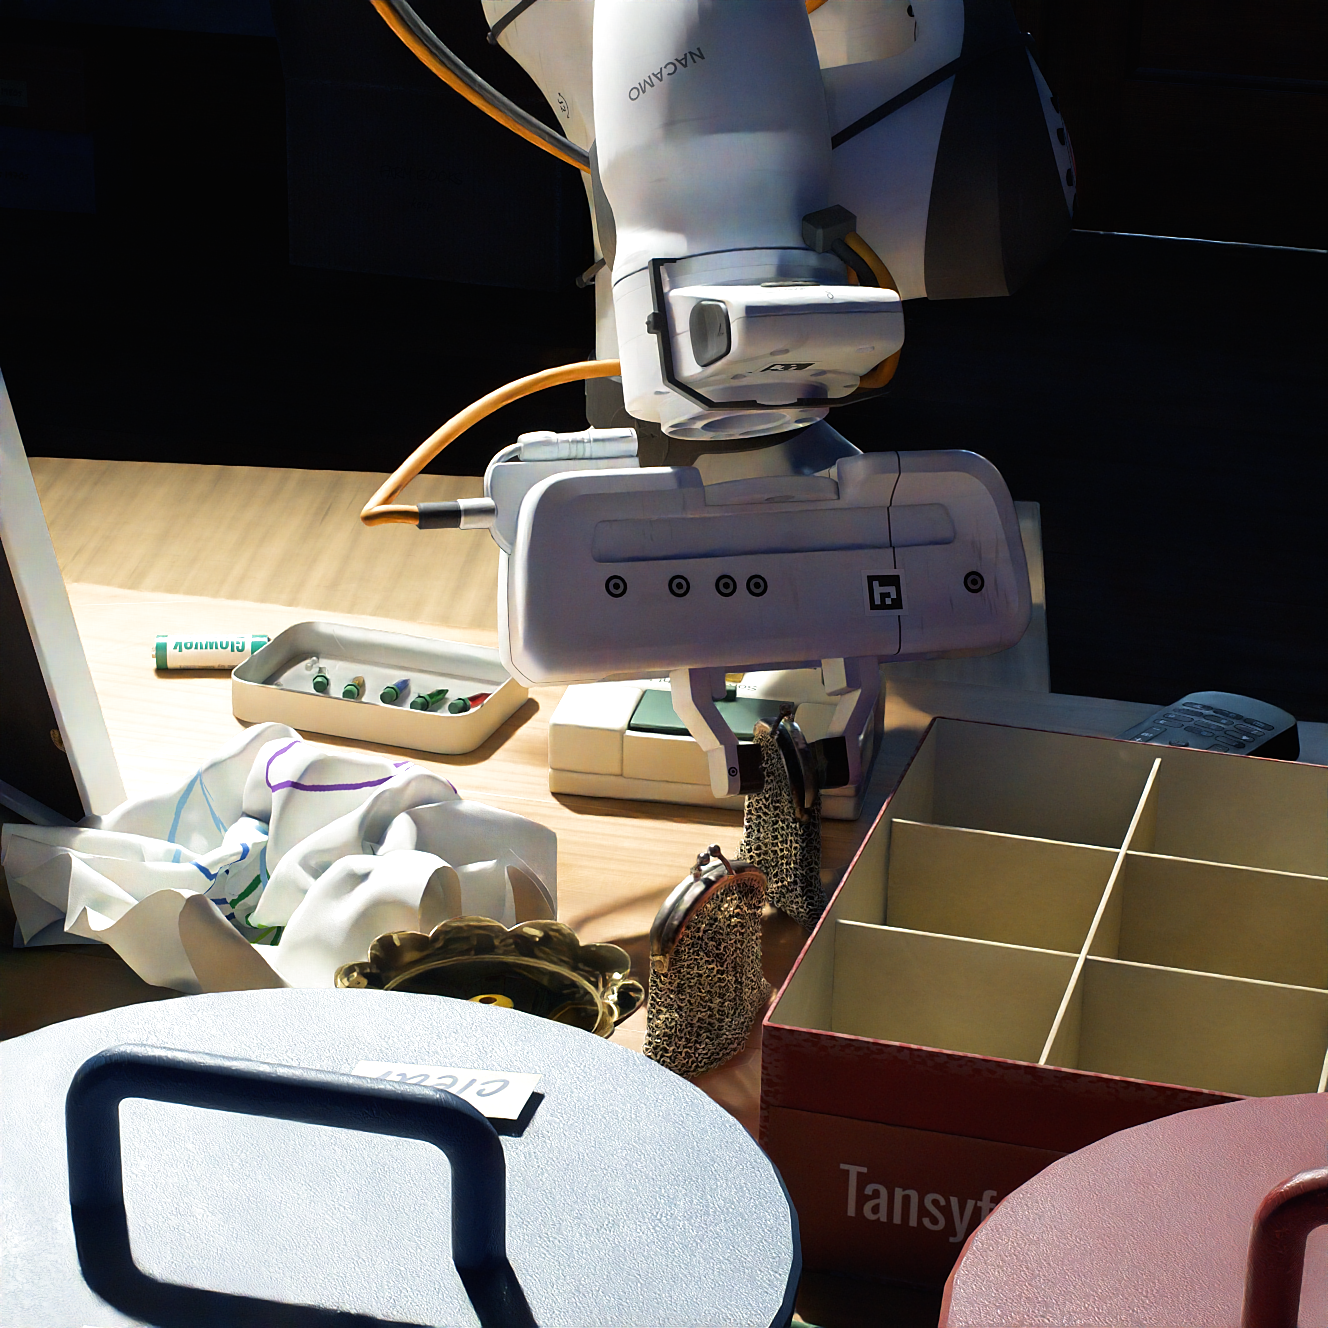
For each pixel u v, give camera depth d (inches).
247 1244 28.87
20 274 181.80
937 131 50.51
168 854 46.97
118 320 174.02
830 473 49.34
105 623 58.13
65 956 46.52
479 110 177.93
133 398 161.85
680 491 47.70
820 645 48.08
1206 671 132.07
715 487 47.75
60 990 45.59
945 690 56.06
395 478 47.57
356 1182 29.85
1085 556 143.94
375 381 165.09
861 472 48.36
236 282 181.09
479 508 47.21
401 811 46.71
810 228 47.65
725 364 46.25
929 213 50.65
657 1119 30.99
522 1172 30.07
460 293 179.90
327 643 56.64
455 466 153.36
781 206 47.95
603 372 50.42
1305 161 188.56
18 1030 44.51
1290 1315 27.75
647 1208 29.54
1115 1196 29.88
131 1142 30.42
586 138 67.21
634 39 48.31
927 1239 38.76
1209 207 190.87
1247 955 43.26
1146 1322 28.01
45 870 44.74
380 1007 32.91
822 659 49.20
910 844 44.04
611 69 48.61
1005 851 43.69
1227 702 53.56
